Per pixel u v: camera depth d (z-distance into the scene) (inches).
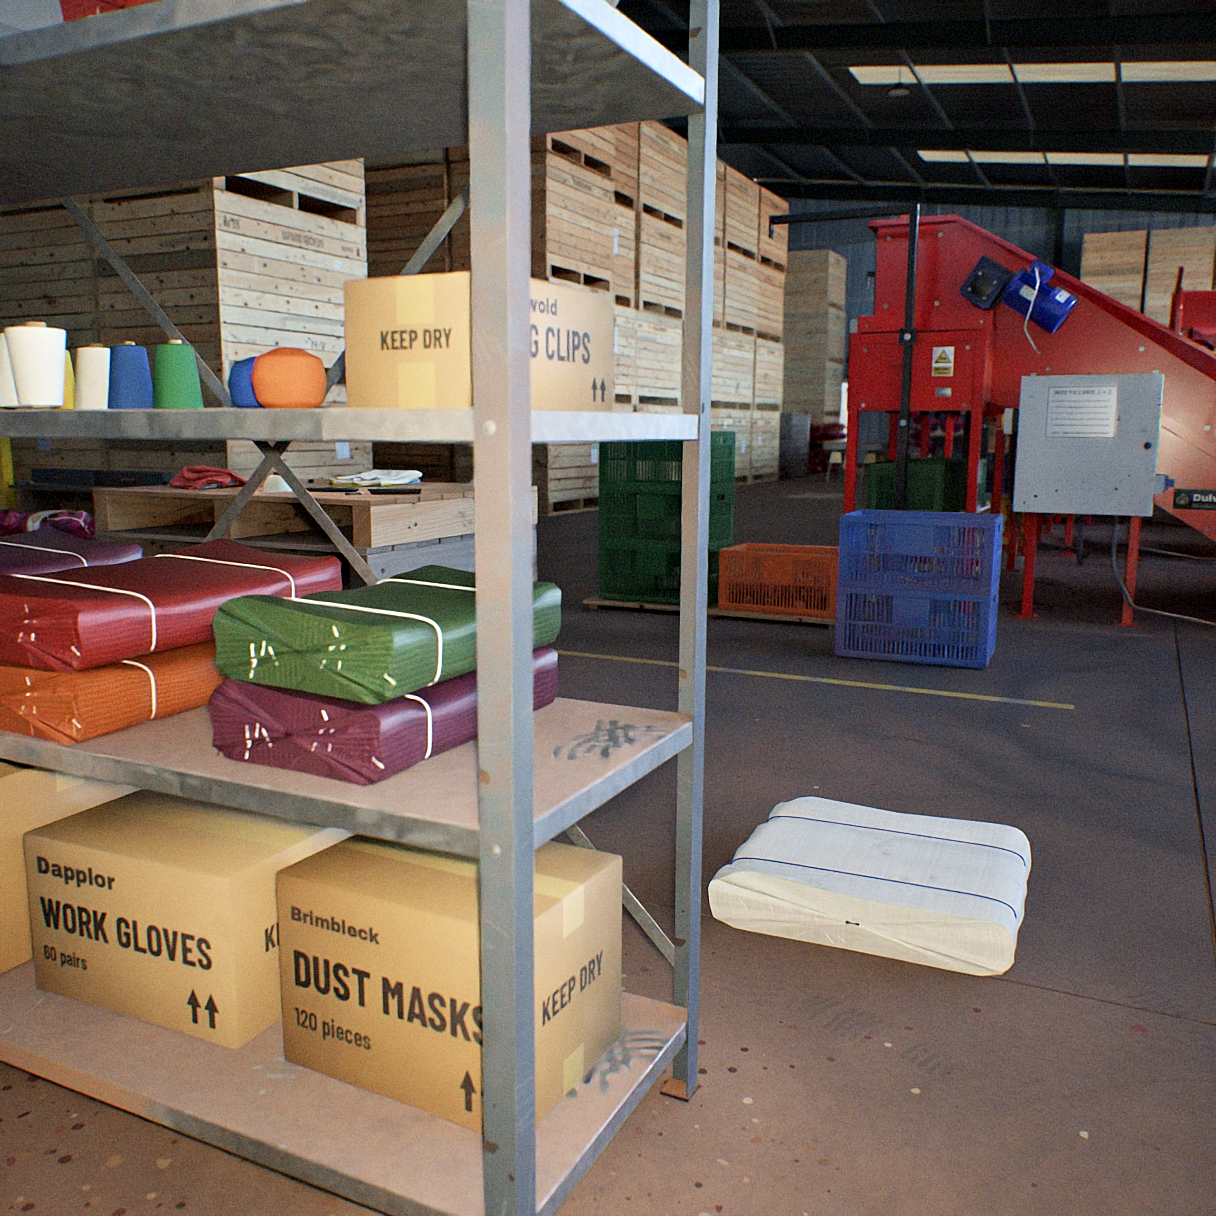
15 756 53.19
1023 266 211.93
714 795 110.25
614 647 184.80
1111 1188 53.28
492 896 41.29
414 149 60.08
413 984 50.39
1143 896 86.79
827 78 698.47
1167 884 89.11
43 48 45.52
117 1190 52.78
